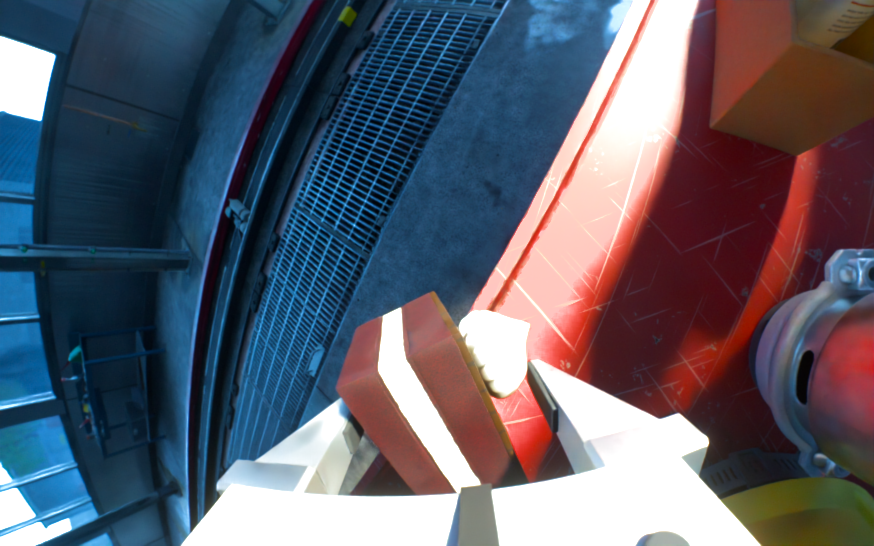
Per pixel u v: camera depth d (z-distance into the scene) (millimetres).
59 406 2004
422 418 82
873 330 52
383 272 1155
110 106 1538
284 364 1486
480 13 929
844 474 65
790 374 93
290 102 1400
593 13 739
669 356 164
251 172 1564
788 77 74
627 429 52
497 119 929
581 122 164
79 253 1318
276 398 1545
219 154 1856
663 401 165
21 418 1605
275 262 1505
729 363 143
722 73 124
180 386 2424
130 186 2020
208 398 1988
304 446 72
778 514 82
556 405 75
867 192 88
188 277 2135
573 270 196
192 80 1996
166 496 2966
